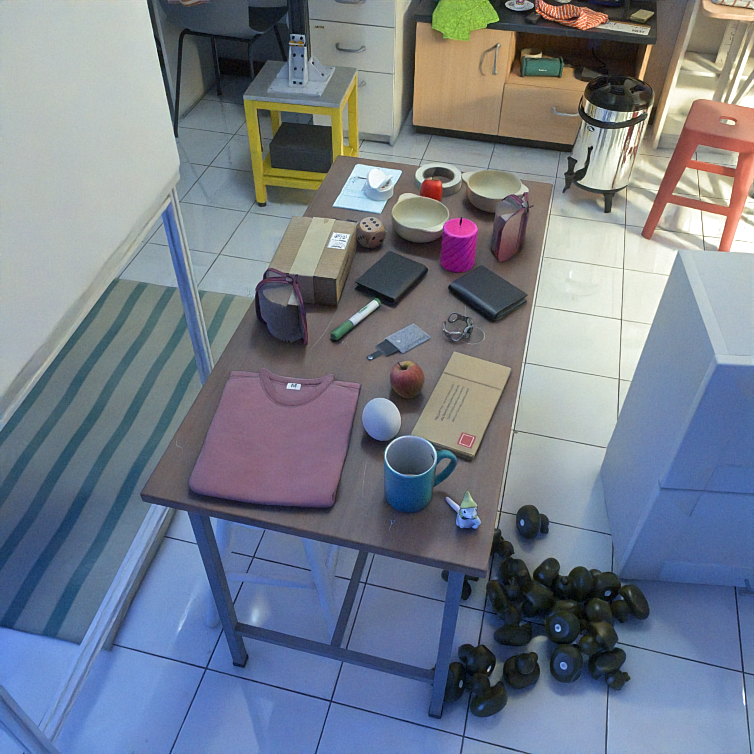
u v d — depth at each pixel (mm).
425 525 1129
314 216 1715
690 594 1858
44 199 1116
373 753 1592
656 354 1689
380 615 1812
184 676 1704
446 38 3143
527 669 1646
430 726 1631
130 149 1341
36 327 1143
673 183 2758
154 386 2342
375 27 3057
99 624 1571
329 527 1126
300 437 1236
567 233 2954
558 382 2373
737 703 1672
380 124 3349
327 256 1491
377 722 1636
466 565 1082
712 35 3253
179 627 1787
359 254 1613
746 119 2682
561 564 1914
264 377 1335
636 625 1799
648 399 1729
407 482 1084
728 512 1654
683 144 2660
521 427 2239
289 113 3657
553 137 3326
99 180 1256
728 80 3362
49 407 2277
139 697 1671
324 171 2967
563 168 3306
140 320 2562
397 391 1292
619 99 2741
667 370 1611
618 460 1947
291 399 1302
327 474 1173
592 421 2258
